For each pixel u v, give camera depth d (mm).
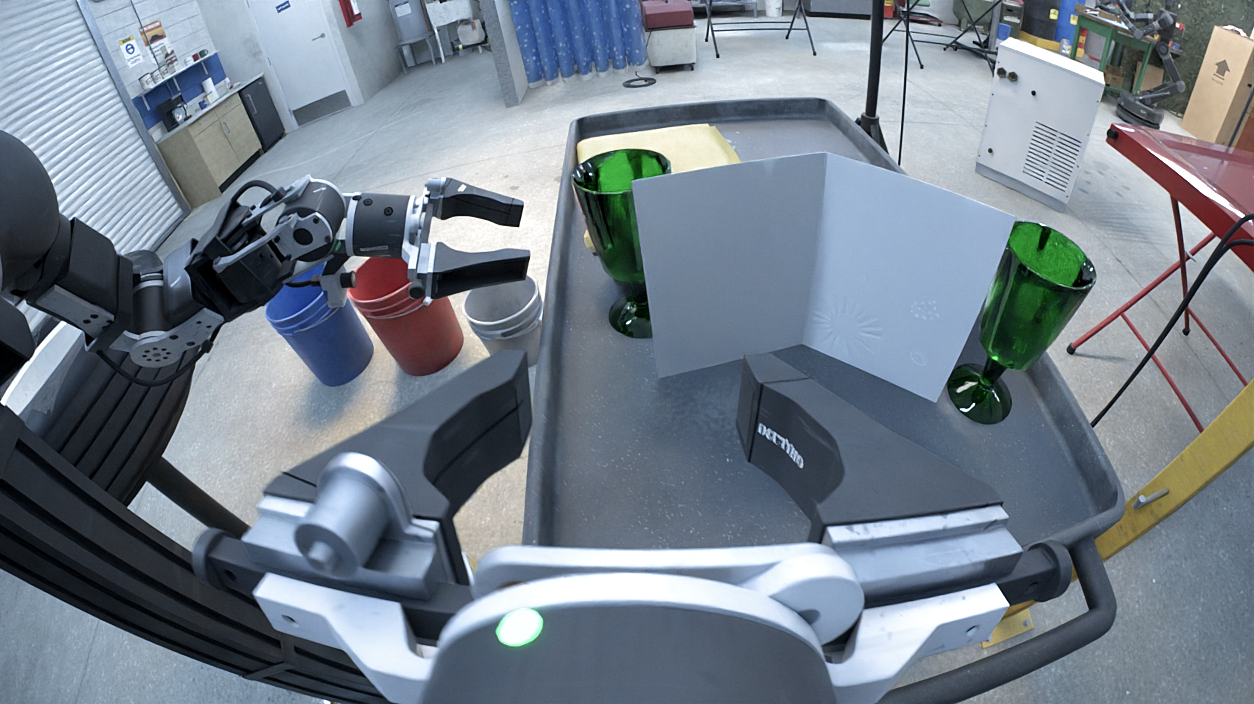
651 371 417
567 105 3269
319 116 4806
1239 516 721
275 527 74
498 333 1420
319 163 3541
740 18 5138
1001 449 314
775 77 3301
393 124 3804
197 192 3722
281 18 3800
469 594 73
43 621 921
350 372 1635
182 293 316
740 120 755
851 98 2925
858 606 54
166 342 329
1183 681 536
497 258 383
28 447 136
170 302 312
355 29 4412
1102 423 1099
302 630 66
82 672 817
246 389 1714
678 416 383
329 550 61
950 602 66
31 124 1710
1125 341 1279
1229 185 478
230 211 346
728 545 308
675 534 319
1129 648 661
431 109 3872
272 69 4219
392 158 3157
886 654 59
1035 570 68
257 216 326
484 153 2864
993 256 250
